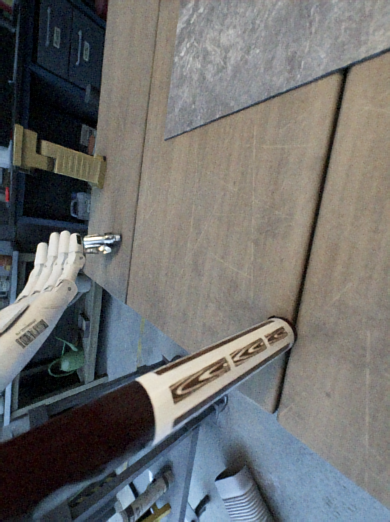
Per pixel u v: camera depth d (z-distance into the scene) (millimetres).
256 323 143
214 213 174
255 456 995
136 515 829
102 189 367
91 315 2043
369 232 101
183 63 208
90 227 408
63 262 216
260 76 145
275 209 135
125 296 290
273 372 133
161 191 232
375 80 101
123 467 1965
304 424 119
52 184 2133
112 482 666
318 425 114
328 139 116
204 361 73
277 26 137
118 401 52
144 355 1755
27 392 2125
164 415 55
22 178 1488
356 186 105
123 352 2040
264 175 142
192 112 195
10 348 137
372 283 99
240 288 153
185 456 915
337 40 112
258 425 989
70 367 2081
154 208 241
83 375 2164
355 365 103
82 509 594
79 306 2344
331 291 111
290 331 117
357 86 106
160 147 236
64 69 1548
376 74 101
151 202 247
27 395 2091
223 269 165
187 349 193
